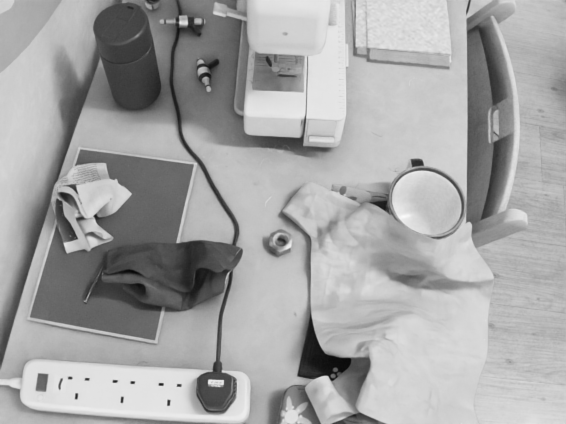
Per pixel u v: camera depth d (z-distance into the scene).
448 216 0.911
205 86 1.034
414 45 1.088
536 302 1.683
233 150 1.002
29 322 0.874
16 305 0.982
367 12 1.117
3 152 0.872
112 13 0.909
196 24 1.103
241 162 0.993
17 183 0.932
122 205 0.952
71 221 0.903
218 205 0.960
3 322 0.940
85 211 0.899
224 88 1.054
